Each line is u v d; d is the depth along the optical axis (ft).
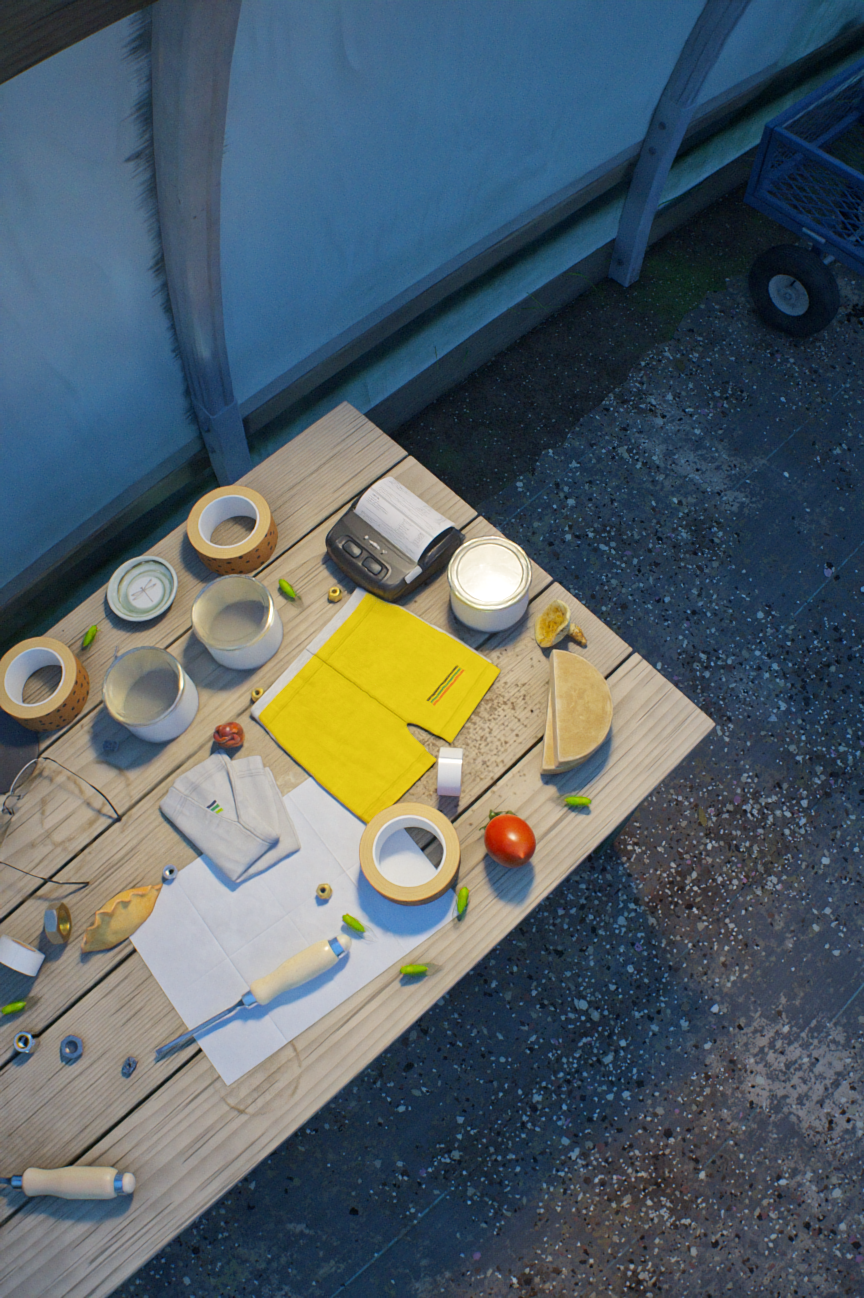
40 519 4.733
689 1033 5.453
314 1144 5.224
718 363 7.468
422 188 4.835
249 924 3.407
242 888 3.461
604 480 7.015
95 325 3.701
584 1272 4.907
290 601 3.919
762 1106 5.262
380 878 3.311
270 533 3.931
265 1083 3.181
